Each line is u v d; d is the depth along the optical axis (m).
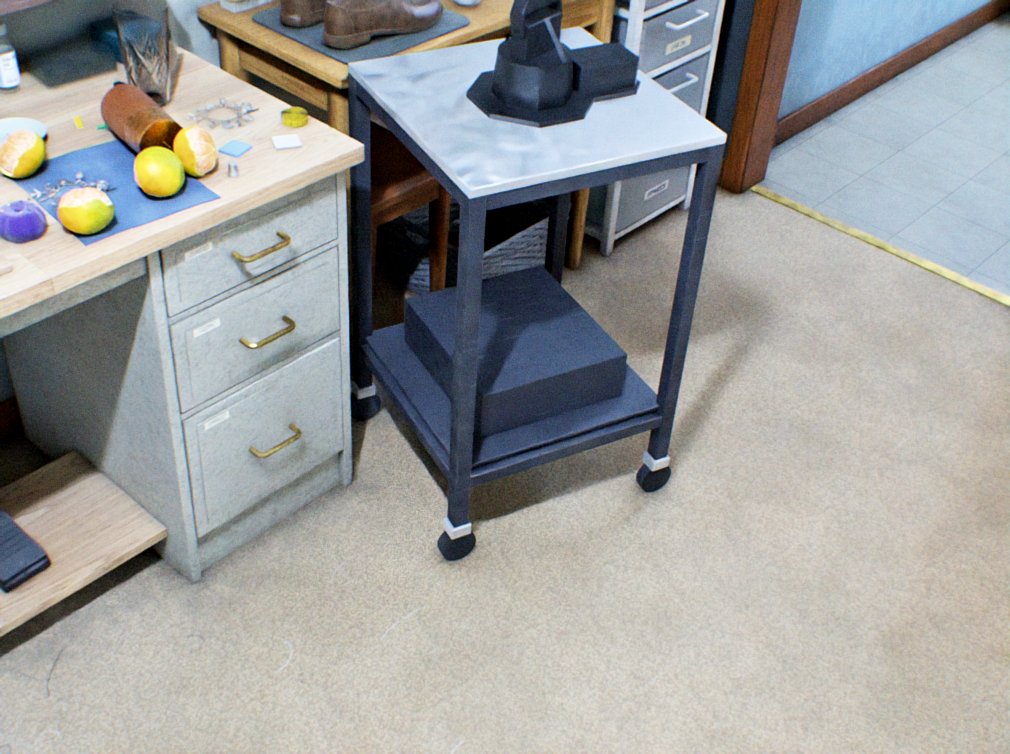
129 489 2.247
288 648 2.133
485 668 2.123
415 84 2.094
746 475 2.551
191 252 1.860
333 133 2.024
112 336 2.011
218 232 1.886
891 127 3.864
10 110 2.021
